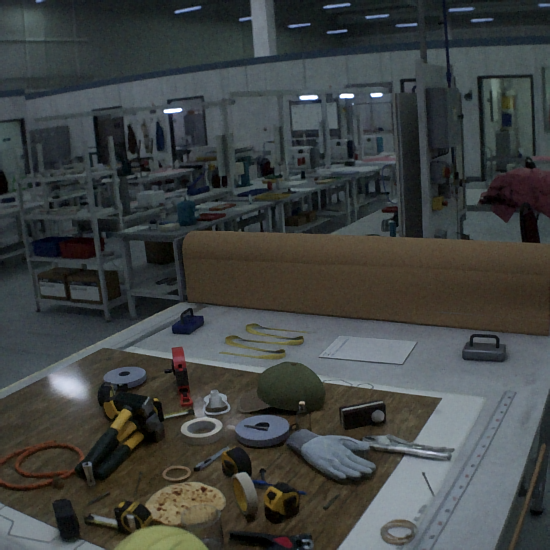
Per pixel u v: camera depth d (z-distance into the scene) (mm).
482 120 12501
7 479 1567
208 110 15499
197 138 18750
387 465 1542
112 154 5558
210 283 2937
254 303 2849
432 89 3662
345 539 1280
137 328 2721
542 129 11937
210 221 5660
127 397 1716
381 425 1744
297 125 14353
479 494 1382
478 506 1338
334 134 13991
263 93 7644
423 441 1643
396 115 3730
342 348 2320
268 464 1595
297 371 1866
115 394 2069
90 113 9635
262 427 1708
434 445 1617
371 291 2556
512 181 5174
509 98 14828
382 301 2549
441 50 12472
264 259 2759
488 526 1264
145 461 1643
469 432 1660
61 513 1296
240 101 15014
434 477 1473
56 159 17765
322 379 2084
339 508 1386
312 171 9078
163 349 2456
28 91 19577
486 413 1752
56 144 17618
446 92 3635
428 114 3716
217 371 2204
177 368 2033
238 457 1513
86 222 6094
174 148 16335
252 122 15013
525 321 2292
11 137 16215
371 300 2570
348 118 13911
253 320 2714
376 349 2283
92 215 5422
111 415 1865
